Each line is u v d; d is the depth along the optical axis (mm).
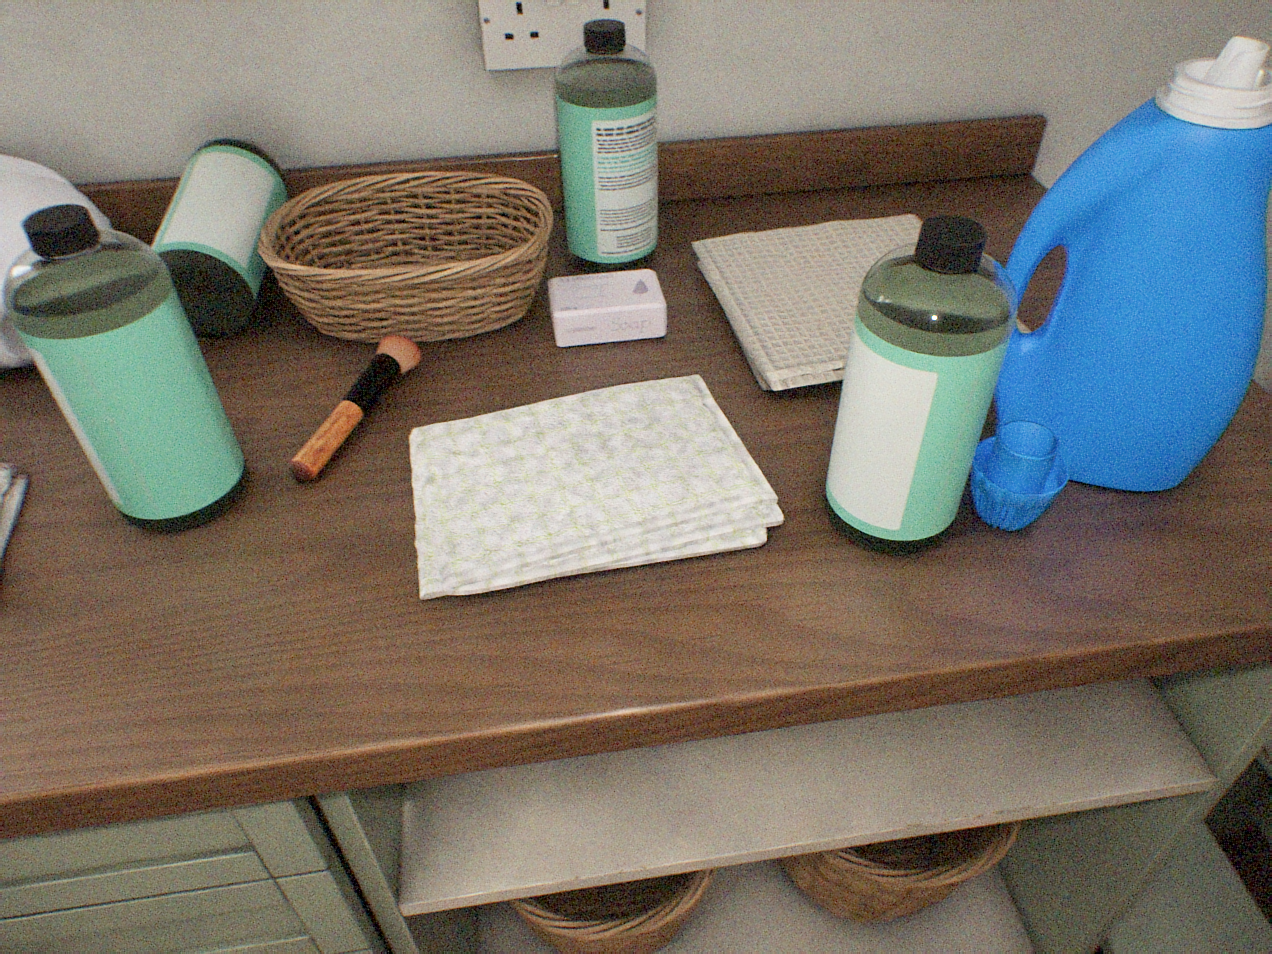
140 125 855
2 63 804
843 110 948
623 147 773
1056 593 568
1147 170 506
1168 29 942
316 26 822
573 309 751
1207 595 566
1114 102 987
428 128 897
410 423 699
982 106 968
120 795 487
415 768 513
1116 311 555
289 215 800
